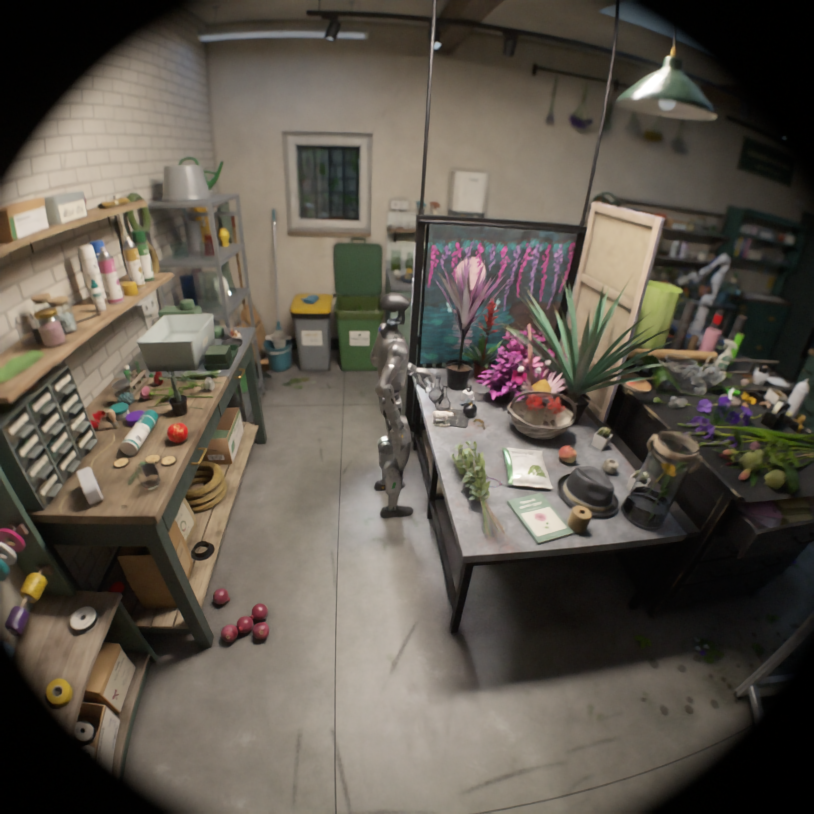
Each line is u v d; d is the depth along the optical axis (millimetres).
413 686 1646
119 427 1614
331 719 1513
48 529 1264
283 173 3535
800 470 1595
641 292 1896
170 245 2636
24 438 1194
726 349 2431
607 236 2159
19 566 1233
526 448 2056
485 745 1456
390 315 3708
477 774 1366
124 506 1254
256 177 3522
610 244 2139
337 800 1269
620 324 2110
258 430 2934
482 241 2369
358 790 1303
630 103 1299
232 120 3244
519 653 1787
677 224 3962
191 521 2033
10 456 1076
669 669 1707
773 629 1837
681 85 1055
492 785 1332
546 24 2679
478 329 2658
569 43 2437
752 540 1408
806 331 4280
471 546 1513
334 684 1633
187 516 1999
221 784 1265
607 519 1660
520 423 2067
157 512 1252
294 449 2967
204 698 1528
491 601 2015
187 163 2832
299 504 2509
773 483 1472
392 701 1589
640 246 1894
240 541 2239
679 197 4001
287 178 3612
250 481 2655
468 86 3313
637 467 1967
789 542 1473
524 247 2411
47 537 1284
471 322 2384
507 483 1823
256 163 3459
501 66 3243
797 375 4507
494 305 2469
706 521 1616
